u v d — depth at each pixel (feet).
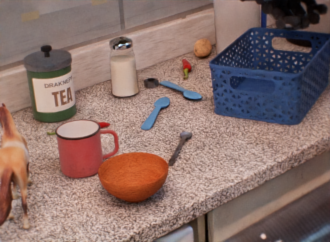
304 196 1.241
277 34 5.459
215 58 4.942
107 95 5.433
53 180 4.259
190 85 5.516
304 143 4.500
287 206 1.236
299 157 4.444
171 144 4.603
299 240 1.154
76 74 5.509
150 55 5.938
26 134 4.878
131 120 4.984
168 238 3.953
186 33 6.129
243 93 4.809
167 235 3.970
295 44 6.216
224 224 4.260
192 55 6.147
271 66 5.571
